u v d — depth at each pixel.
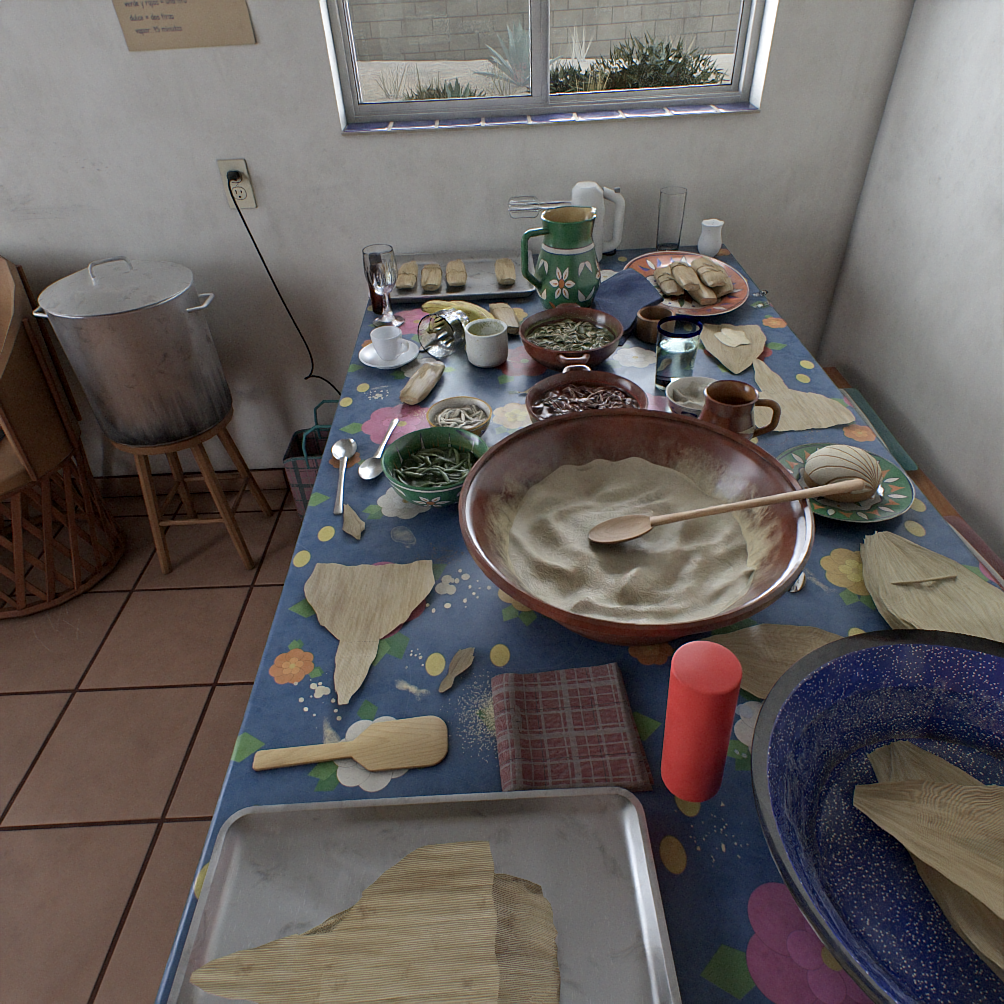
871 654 0.692
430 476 1.046
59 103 1.666
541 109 1.772
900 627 0.808
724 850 0.647
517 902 0.585
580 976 0.574
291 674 0.820
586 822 0.670
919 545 0.947
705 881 0.628
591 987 0.568
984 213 1.395
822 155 1.782
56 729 1.676
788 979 0.570
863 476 0.981
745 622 0.854
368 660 0.826
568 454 0.991
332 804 0.672
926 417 1.603
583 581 0.842
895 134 1.682
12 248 1.866
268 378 2.117
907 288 1.654
